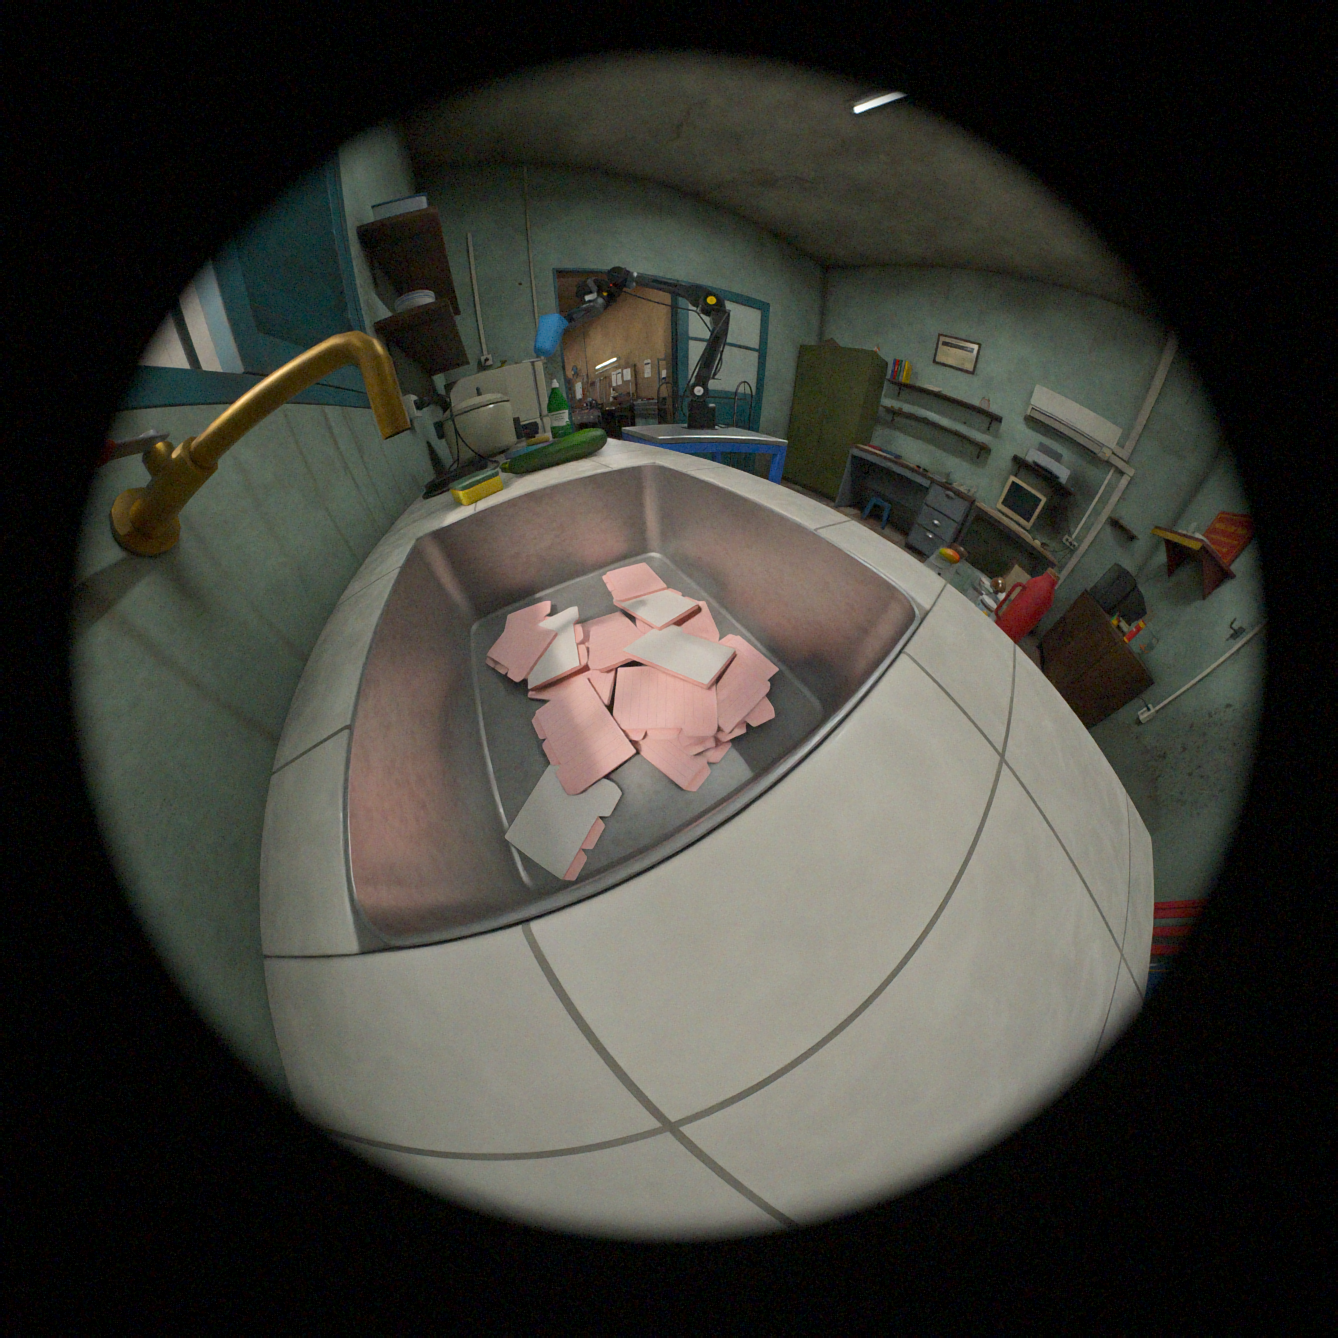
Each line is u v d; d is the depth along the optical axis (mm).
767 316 1242
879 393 1558
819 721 257
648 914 53
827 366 1608
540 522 330
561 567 397
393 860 65
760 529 248
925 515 1586
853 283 848
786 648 290
